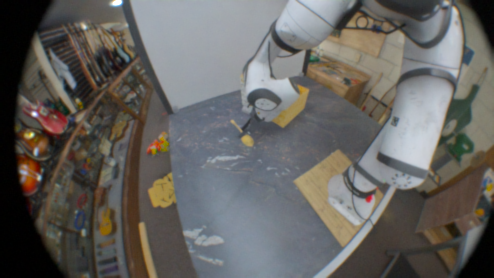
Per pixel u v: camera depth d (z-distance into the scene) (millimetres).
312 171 535
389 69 1151
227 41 734
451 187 671
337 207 414
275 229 389
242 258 321
